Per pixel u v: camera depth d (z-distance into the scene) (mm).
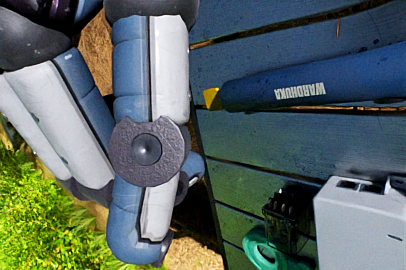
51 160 65
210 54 283
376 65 151
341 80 166
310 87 183
